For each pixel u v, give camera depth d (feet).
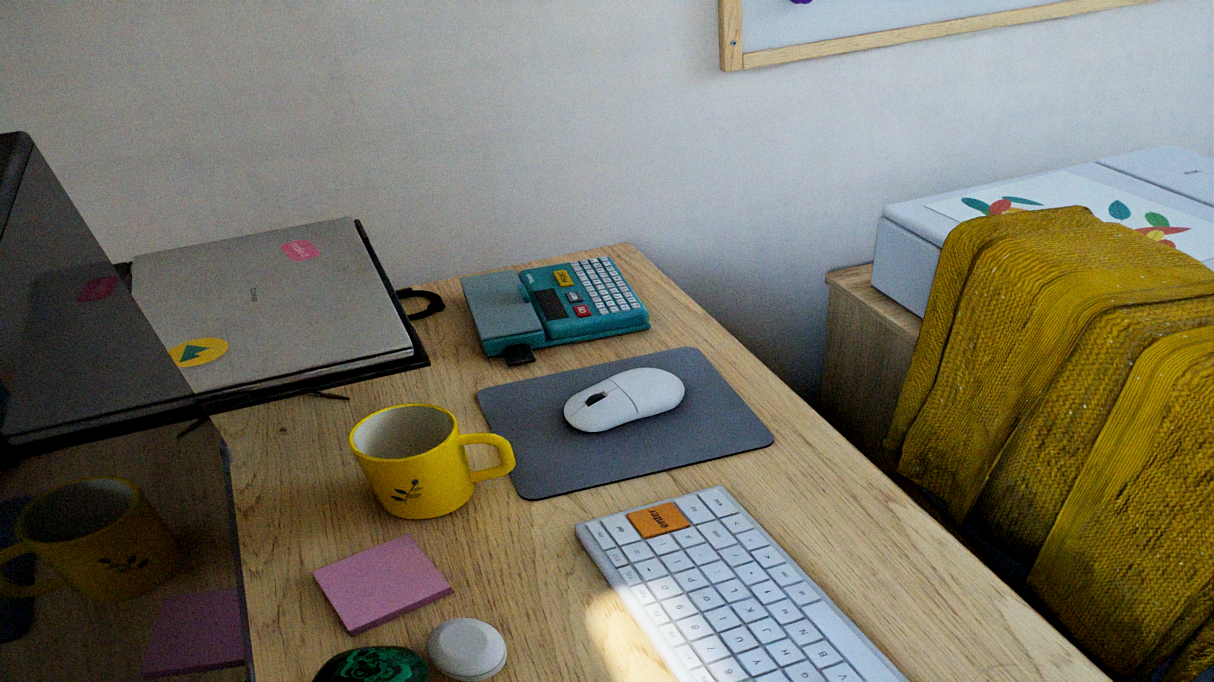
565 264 3.478
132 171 3.060
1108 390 2.278
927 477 3.053
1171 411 2.082
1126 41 4.093
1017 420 2.547
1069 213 2.714
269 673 2.072
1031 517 2.652
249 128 3.090
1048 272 2.377
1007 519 2.731
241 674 1.512
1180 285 2.328
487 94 3.284
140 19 2.765
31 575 0.924
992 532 2.804
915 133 4.054
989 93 4.038
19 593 0.884
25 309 1.213
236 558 1.811
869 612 2.100
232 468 2.717
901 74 3.815
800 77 3.664
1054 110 4.232
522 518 2.447
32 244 1.351
